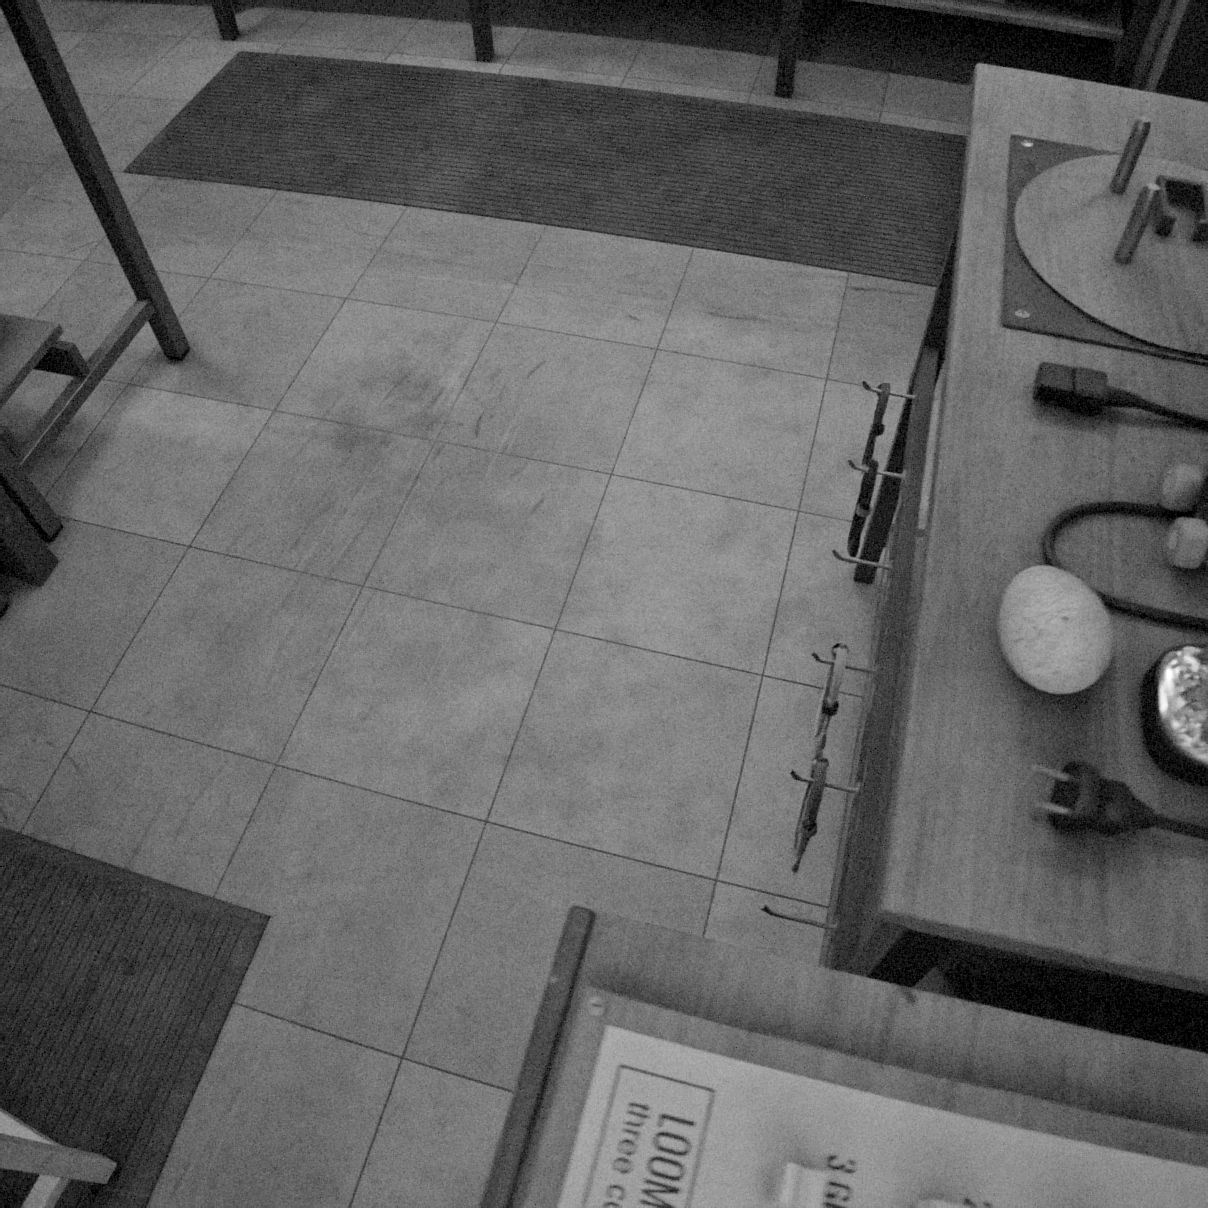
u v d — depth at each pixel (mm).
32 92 2590
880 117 2393
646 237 2124
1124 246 728
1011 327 723
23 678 1539
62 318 2031
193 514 1721
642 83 2494
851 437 1793
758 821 1392
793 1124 419
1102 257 742
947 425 669
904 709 564
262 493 1744
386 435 1816
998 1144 411
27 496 1605
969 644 572
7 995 1256
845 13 2706
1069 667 511
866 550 1548
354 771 1444
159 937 1305
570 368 1904
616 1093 428
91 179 1598
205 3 2846
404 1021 1246
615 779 1432
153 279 1798
